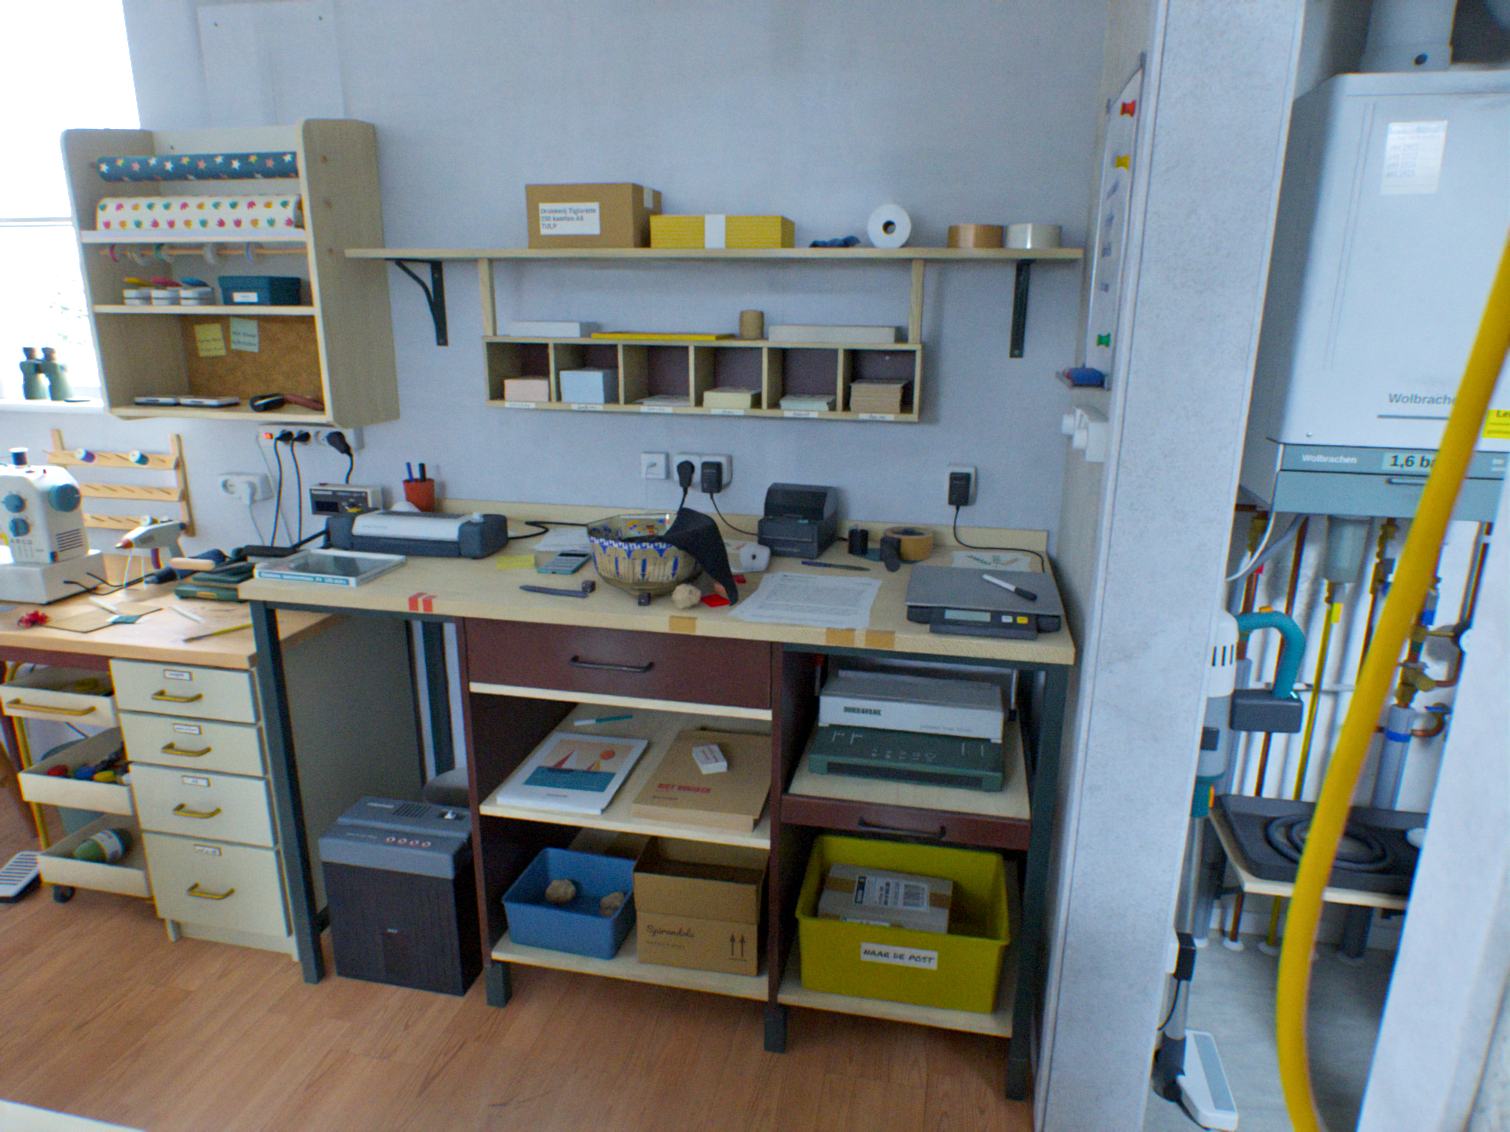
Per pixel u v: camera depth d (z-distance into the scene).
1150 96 1.239
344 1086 1.798
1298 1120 0.341
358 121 2.122
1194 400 1.321
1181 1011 1.764
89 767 2.240
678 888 1.847
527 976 2.098
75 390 2.590
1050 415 2.051
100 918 2.273
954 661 1.587
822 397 2.056
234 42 2.194
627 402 2.074
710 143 2.043
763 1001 2.031
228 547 2.564
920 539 1.998
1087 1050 1.626
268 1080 1.809
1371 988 2.082
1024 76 1.890
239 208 2.042
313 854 2.159
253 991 2.041
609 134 2.080
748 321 2.014
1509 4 1.564
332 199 2.054
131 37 2.240
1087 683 1.462
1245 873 1.870
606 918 1.887
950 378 2.072
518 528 2.267
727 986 1.856
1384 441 1.690
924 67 1.922
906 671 2.270
